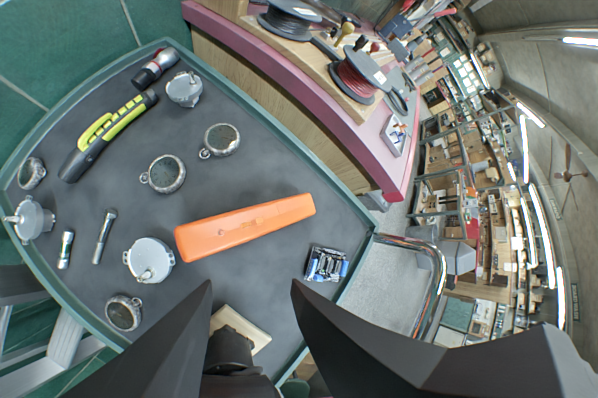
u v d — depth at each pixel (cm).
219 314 13.5
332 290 22.0
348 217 25.2
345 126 19.4
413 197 193.3
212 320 12.9
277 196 20.0
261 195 19.0
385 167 21.7
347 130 19.8
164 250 10.5
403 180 24.1
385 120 24.8
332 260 20.5
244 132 18.8
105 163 9.4
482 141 355.2
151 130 12.7
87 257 7.0
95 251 7.4
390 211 157.7
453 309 247.9
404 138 25.6
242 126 18.8
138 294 9.9
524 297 115.3
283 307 18.1
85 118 7.1
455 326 212.7
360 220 26.5
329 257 21.3
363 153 21.6
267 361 15.3
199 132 15.9
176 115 14.4
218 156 17.0
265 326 16.4
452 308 252.0
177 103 14.4
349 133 20.1
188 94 12.8
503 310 152.9
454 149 413.6
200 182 15.6
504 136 261.3
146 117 12.3
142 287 10.3
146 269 9.1
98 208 8.7
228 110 18.0
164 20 9.2
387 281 144.2
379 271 138.7
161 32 10.6
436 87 348.3
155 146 13.0
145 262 9.4
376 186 27.5
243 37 13.2
